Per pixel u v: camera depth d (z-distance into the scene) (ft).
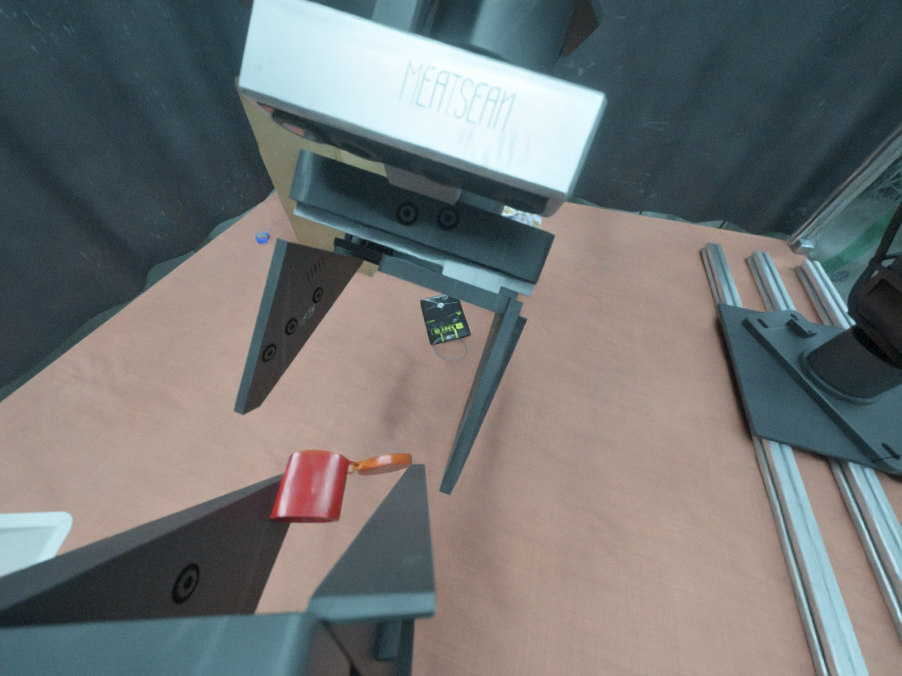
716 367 1.295
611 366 1.288
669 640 0.791
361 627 0.197
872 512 0.918
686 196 1.890
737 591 0.853
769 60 1.399
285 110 0.274
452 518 0.946
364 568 0.181
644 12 1.403
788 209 1.772
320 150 1.172
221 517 0.311
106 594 0.210
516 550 0.900
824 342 1.234
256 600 0.353
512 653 0.772
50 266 1.222
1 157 1.028
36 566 0.211
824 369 1.093
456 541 0.910
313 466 0.393
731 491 1.006
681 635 0.797
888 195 2.823
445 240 0.380
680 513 0.965
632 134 1.707
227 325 1.381
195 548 0.280
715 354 1.335
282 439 1.081
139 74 1.333
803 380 1.136
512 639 0.787
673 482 1.020
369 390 1.201
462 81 0.249
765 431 1.041
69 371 1.227
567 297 1.526
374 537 0.222
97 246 1.307
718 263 1.602
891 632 0.808
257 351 0.413
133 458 1.034
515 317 0.376
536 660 0.765
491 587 0.848
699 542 0.920
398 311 1.450
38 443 1.057
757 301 1.534
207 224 1.764
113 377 1.214
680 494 0.998
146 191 1.435
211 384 1.204
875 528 0.899
